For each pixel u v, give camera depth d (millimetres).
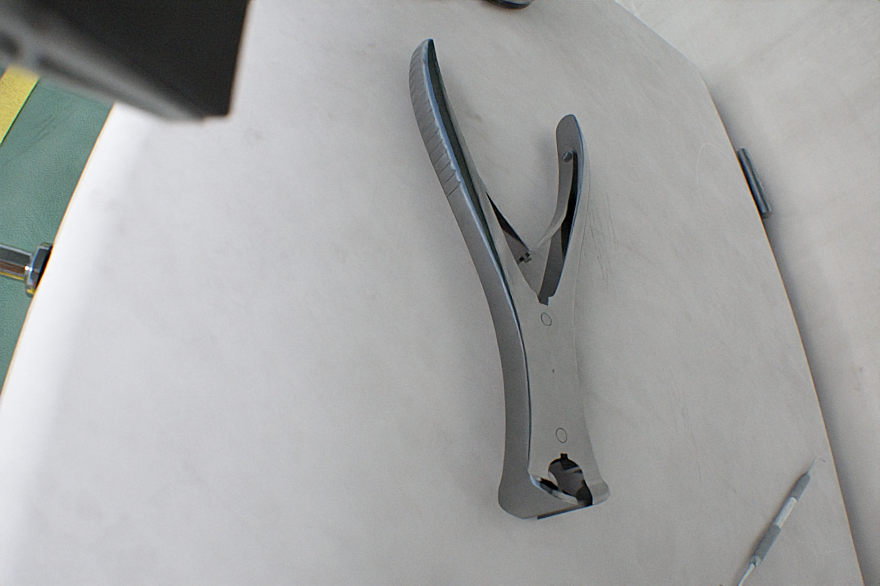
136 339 143
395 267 206
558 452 184
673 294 314
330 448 162
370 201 213
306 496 152
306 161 204
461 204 222
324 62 234
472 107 280
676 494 240
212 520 135
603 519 209
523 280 213
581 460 188
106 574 114
